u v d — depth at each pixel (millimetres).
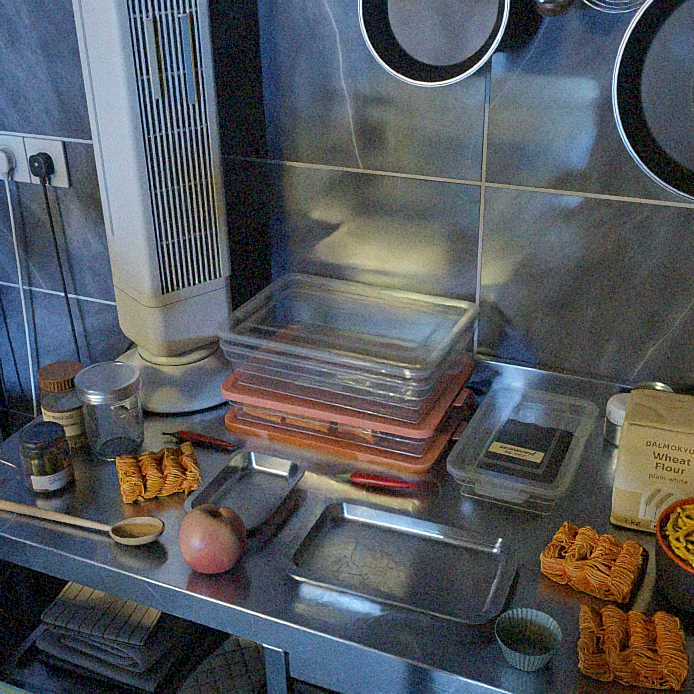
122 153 1289
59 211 1700
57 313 1816
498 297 1412
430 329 1485
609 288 1334
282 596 1070
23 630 1570
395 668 992
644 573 1092
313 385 1372
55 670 1385
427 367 1415
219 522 1077
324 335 1518
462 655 985
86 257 1722
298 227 1505
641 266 1301
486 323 1439
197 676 1298
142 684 1324
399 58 1216
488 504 1217
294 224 1505
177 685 1330
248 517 1201
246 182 1508
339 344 1493
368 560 1121
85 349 1827
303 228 1502
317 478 1277
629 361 1369
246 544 1155
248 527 1145
